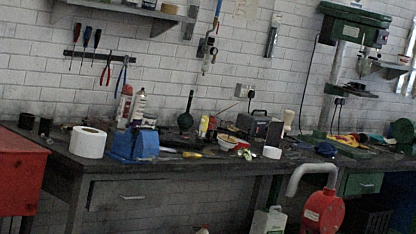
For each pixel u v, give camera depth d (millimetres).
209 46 5025
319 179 5660
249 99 5461
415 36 6821
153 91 4882
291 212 6261
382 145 6406
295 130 6012
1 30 4023
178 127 5021
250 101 5553
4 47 4062
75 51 4373
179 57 4961
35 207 3705
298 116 5993
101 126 4029
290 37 5680
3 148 3536
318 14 5841
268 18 5458
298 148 5242
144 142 3769
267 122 5232
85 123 3950
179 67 4984
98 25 4453
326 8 5730
